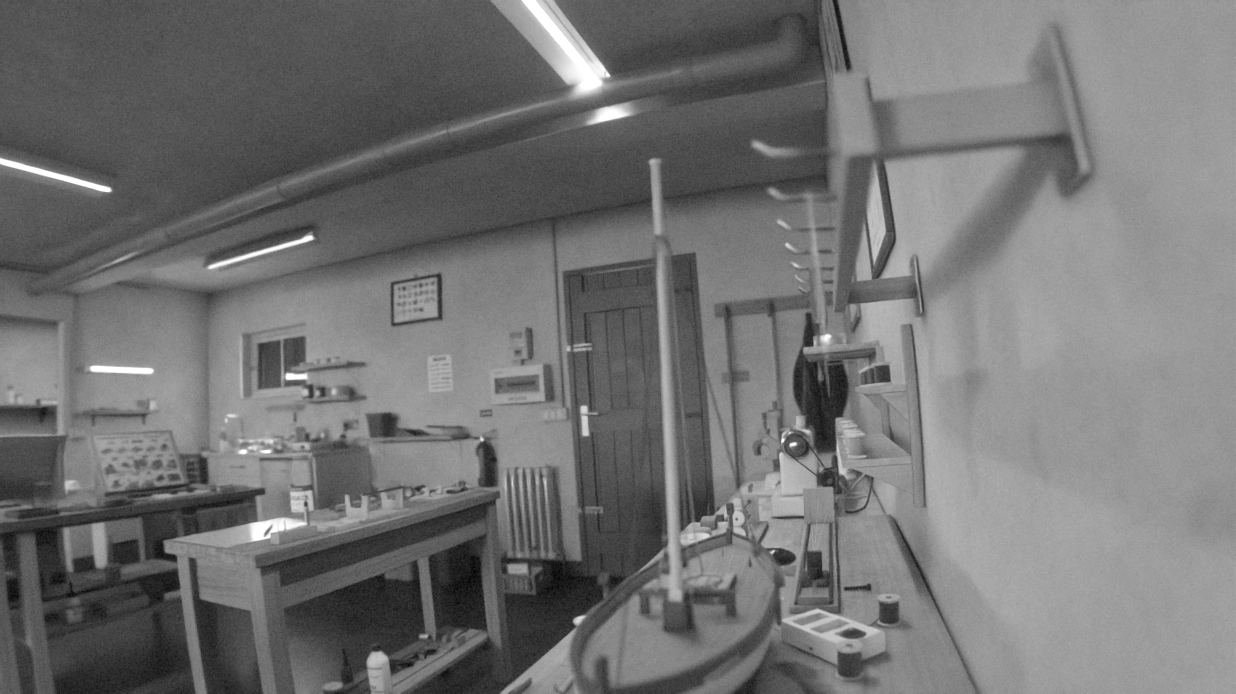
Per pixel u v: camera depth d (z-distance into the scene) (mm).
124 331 4390
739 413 3633
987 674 485
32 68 1583
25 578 1633
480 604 3361
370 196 2914
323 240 4076
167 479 2614
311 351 4742
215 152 2503
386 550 1784
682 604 486
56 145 2115
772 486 2114
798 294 3563
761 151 332
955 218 533
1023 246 356
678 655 428
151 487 2497
